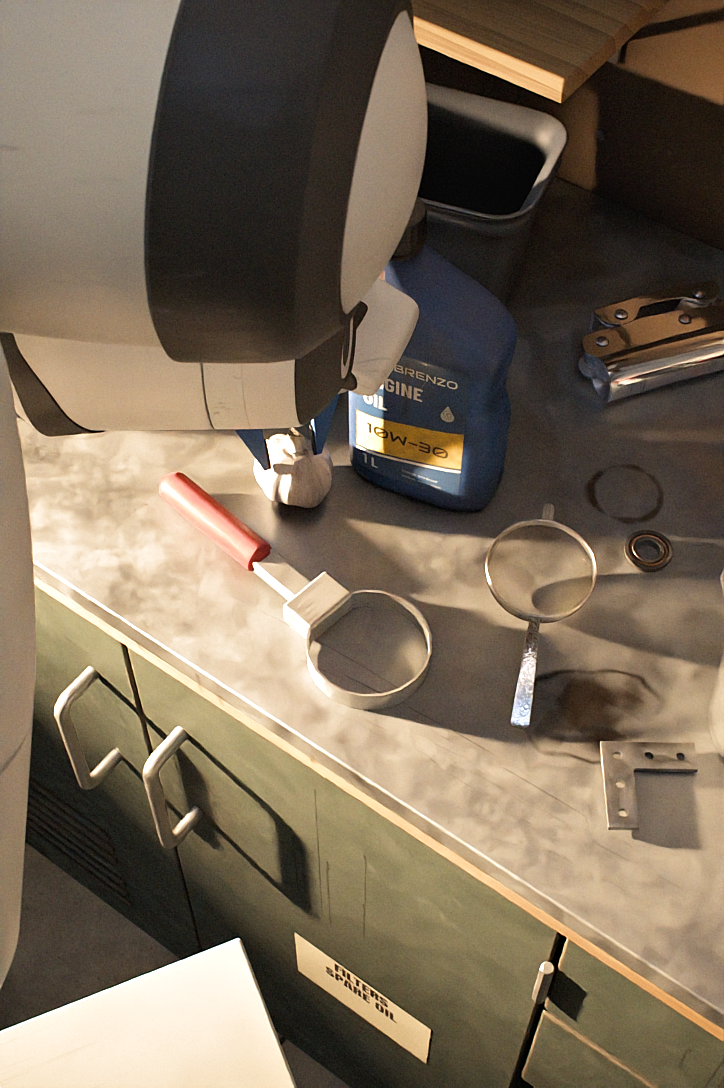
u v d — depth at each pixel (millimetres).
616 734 906
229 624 960
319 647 949
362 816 981
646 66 1108
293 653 946
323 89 272
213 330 300
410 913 1055
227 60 269
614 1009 938
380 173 292
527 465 1044
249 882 1258
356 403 971
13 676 293
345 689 929
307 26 272
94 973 1730
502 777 891
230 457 1049
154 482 1035
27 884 1799
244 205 276
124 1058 758
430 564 990
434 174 1129
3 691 289
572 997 970
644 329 1087
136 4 271
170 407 691
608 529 1008
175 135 270
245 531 978
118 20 270
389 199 299
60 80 271
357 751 902
